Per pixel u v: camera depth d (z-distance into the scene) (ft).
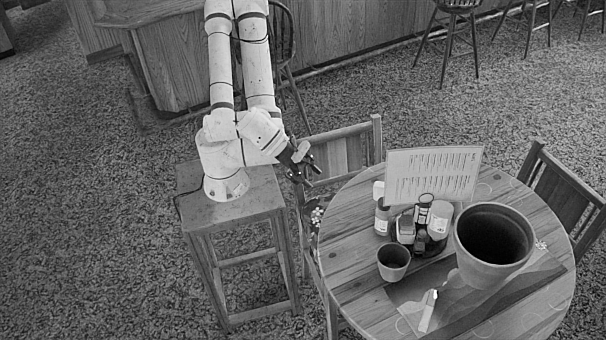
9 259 9.564
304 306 8.547
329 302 6.745
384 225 5.226
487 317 4.547
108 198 10.779
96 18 9.959
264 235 9.789
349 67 14.284
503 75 13.653
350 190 5.912
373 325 4.577
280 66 10.349
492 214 4.789
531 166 6.459
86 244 9.806
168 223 10.144
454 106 12.643
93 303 8.736
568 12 16.665
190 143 12.064
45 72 15.324
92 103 13.700
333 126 12.257
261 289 8.851
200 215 6.229
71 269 9.337
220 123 5.474
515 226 4.673
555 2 17.307
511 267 4.176
